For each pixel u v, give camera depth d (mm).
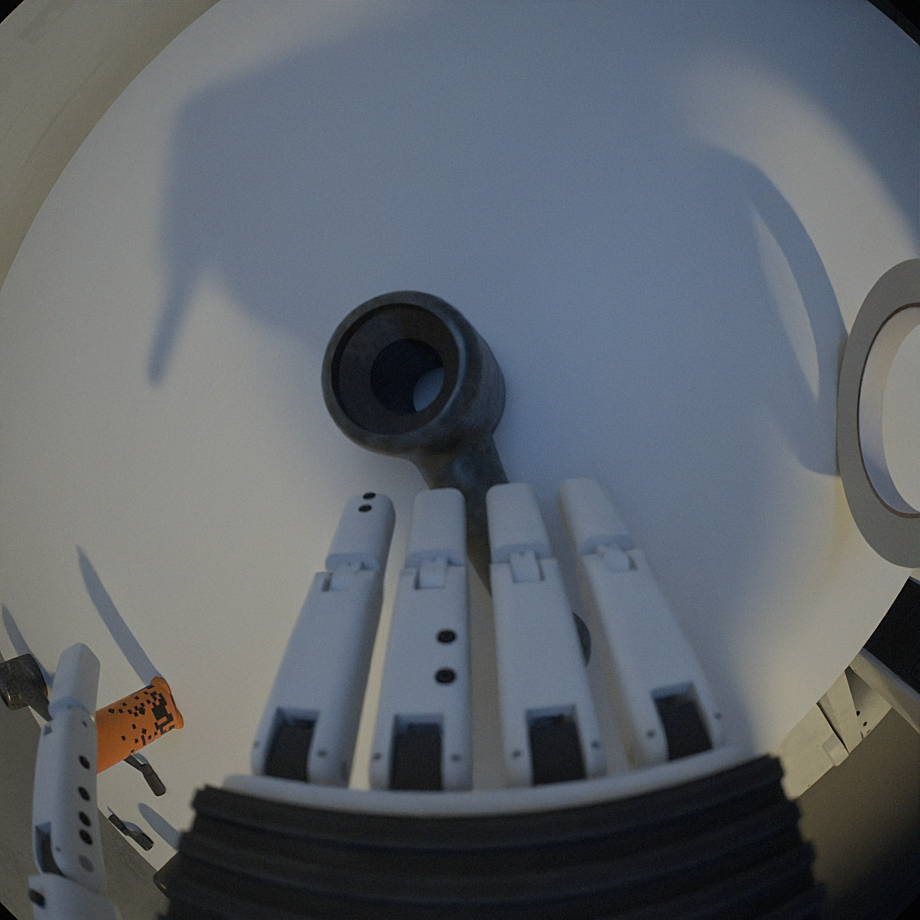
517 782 51
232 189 219
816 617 157
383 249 198
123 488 236
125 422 235
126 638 240
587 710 59
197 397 221
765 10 137
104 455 241
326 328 204
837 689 387
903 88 103
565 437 183
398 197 197
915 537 91
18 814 245
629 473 177
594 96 176
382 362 153
